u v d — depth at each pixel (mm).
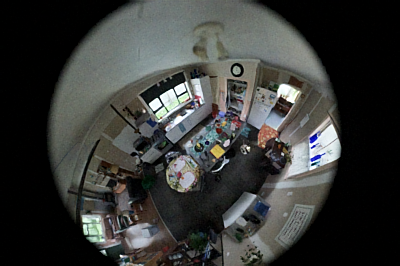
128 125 1879
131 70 490
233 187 1631
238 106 2439
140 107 1901
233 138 1570
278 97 2138
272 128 2159
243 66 1169
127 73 498
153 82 1736
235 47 432
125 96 1396
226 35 223
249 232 371
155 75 1630
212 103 3283
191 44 394
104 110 1086
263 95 1456
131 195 1360
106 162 1588
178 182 1522
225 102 2615
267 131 2193
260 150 1939
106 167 1590
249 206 740
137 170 2898
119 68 286
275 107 2559
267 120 2475
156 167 2665
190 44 391
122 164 2236
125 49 140
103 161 1464
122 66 290
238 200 1259
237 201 1256
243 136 2489
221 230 919
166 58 648
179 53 593
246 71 1216
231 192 1563
